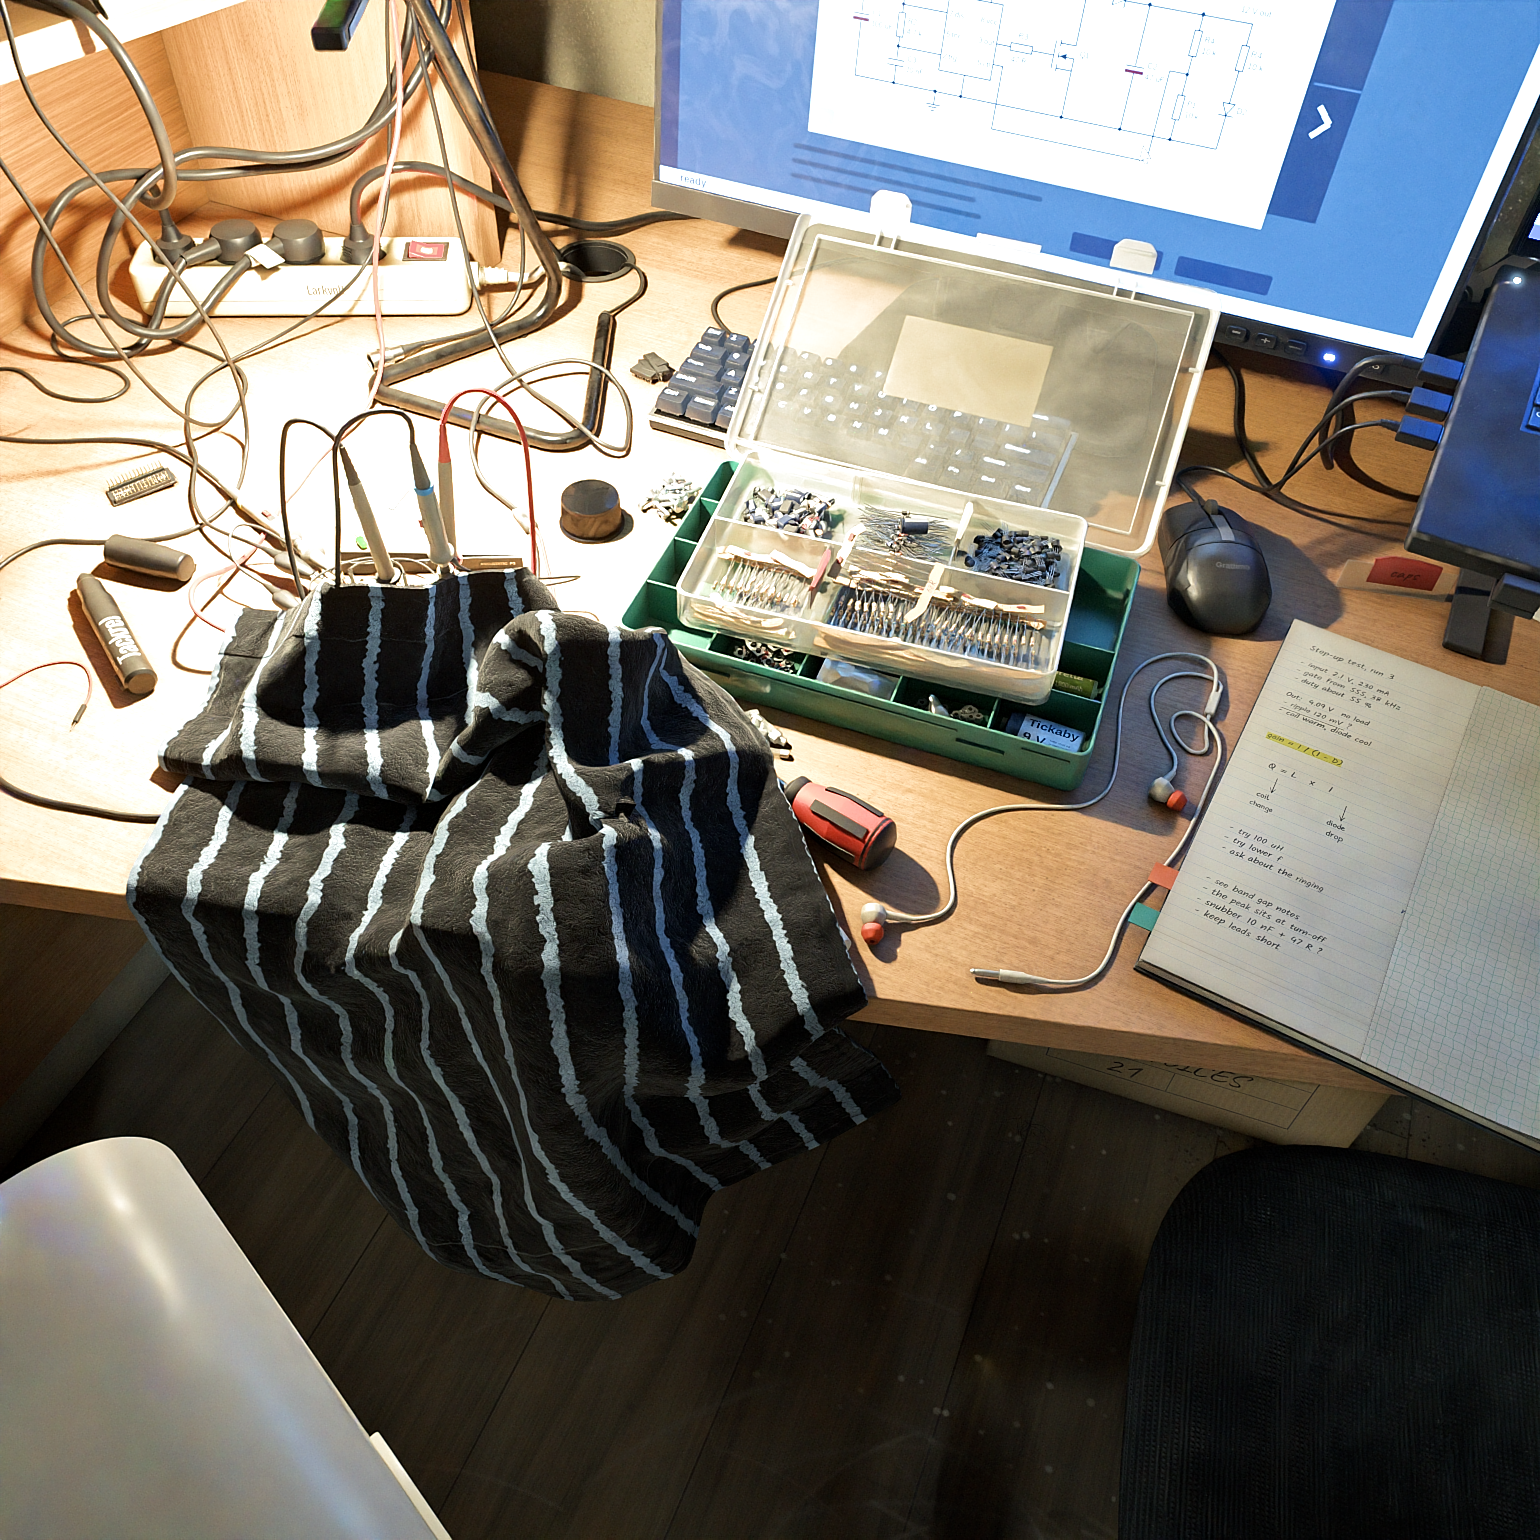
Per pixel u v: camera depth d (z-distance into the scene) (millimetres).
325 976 674
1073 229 904
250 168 956
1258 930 687
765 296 1100
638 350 1040
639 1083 672
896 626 784
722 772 705
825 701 768
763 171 962
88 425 951
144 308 1036
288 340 1032
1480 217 808
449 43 836
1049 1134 1417
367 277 1028
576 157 1253
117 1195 450
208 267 1018
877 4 863
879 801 747
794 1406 1230
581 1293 790
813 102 918
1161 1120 1432
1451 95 776
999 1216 1355
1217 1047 654
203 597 837
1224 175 848
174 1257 440
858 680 771
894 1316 1286
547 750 663
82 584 817
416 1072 692
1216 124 832
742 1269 1311
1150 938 681
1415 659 839
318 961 672
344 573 856
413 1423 1208
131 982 1447
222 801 719
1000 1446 1213
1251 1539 733
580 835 652
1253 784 753
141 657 778
